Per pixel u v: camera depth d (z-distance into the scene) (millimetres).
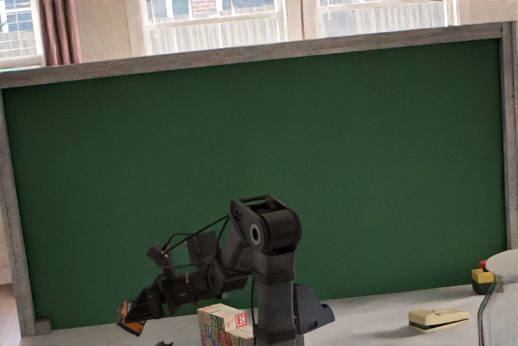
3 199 2912
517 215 3017
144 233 3000
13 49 7330
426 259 3067
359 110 2945
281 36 7577
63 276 3018
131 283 3035
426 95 2945
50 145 2921
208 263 2268
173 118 2921
